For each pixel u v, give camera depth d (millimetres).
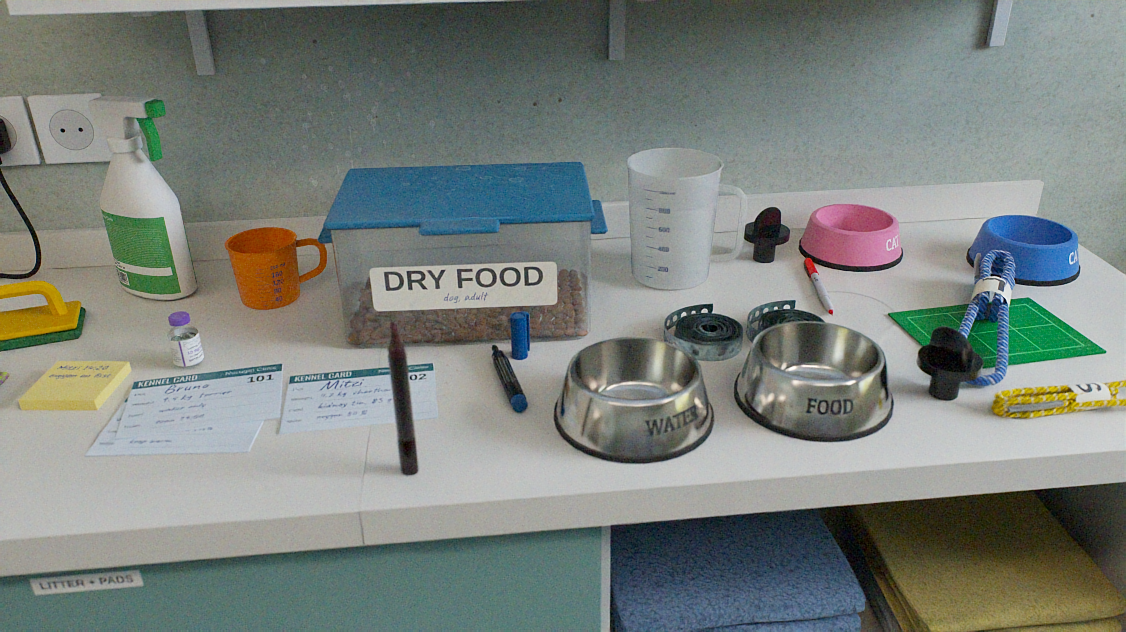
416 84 1170
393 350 760
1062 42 1239
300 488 804
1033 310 1074
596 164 1246
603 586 901
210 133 1170
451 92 1180
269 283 1086
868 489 828
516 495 792
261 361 997
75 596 811
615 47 1165
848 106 1247
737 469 821
